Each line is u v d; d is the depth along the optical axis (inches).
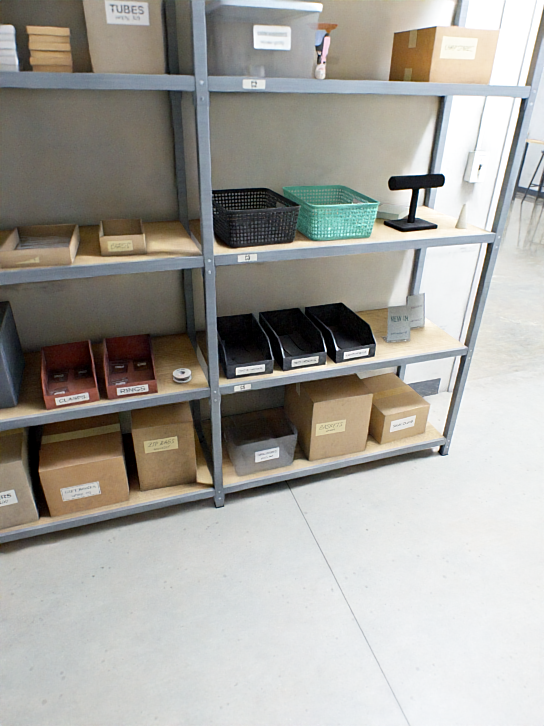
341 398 77.77
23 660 56.93
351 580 67.25
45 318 73.50
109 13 46.28
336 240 65.20
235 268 79.51
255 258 60.20
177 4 60.57
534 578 68.09
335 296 88.18
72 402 62.62
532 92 61.59
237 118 68.99
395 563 69.80
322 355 72.47
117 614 62.17
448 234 69.20
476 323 77.29
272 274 82.13
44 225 61.20
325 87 53.42
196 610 62.91
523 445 93.48
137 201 69.92
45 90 60.39
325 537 73.54
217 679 55.67
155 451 72.52
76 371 69.94
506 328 138.74
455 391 84.00
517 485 84.03
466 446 92.86
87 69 60.75
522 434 96.45
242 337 78.86
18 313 71.89
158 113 65.55
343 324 83.76
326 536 73.70
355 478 84.68
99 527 74.17
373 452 84.68
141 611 62.61
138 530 73.86
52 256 53.50
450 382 107.73
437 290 95.03
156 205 71.01
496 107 80.88
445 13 71.26
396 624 61.87
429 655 58.55
